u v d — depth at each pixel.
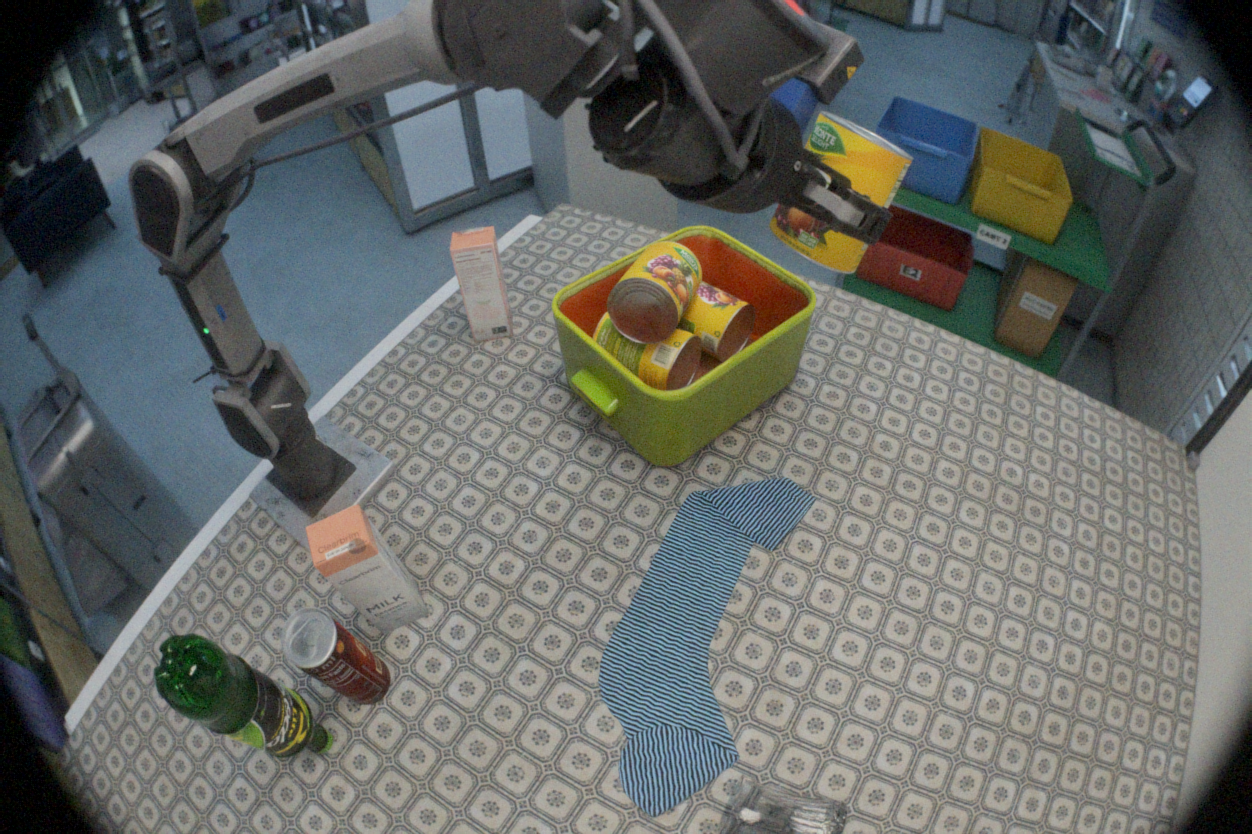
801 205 0.348
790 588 0.555
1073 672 0.463
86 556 1.067
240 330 0.442
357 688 0.445
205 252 0.377
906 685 0.483
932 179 1.525
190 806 0.384
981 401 0.697
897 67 4.142
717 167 0.276
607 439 0.675
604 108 0.261
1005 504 0.599
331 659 0.399
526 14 0.201
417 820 0.413
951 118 1.650
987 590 0.535
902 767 0.433
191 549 0.581
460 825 0.413
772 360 0.628
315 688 0.486
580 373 0.635
